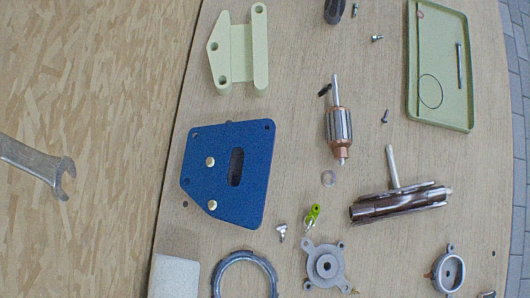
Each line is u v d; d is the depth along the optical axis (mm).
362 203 536
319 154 569
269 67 597
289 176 564
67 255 306
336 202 555
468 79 586
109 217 397
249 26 595
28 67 216
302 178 563
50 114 258
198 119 583
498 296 518
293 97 587
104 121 358
